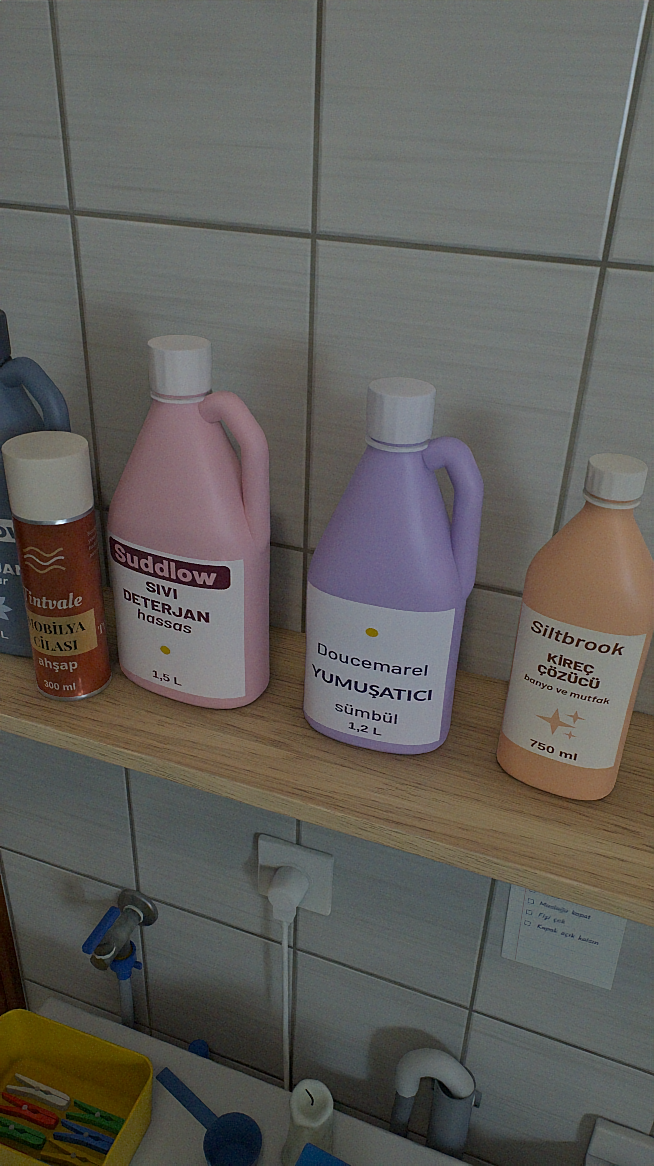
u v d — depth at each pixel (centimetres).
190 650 66.1
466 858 57.3
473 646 73.6
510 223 58.1
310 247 63.4
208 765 63.1
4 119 67.3
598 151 54.6
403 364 64.9
